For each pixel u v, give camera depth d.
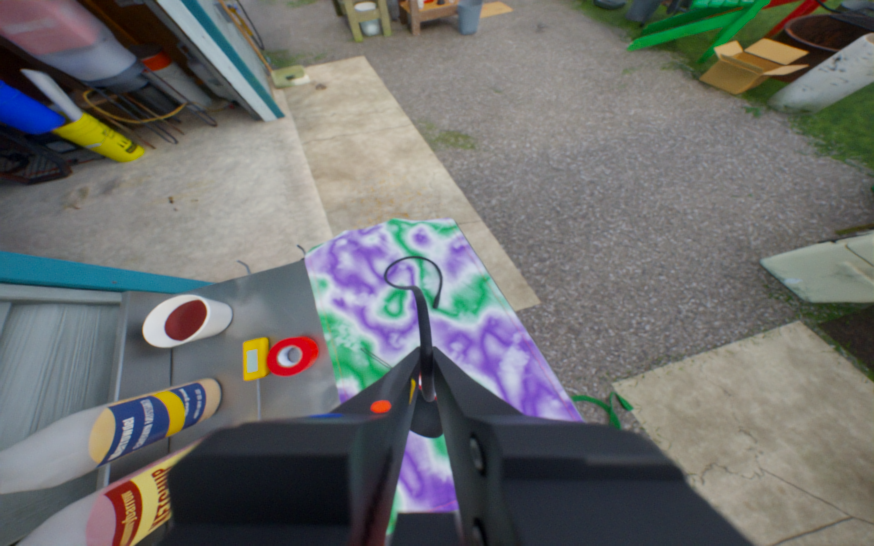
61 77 1.642
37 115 1.450
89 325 0.328
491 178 1.591
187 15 1.312
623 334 1.117
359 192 1.603
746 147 1.580
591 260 1.291
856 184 1.407
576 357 1.086
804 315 1.109
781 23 2.011
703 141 1.629
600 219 1.402
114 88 1.547
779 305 1.135
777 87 1.833
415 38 2.506
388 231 0.430
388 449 0.055
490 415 0.054
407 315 0.352
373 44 2.507
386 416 0.052
